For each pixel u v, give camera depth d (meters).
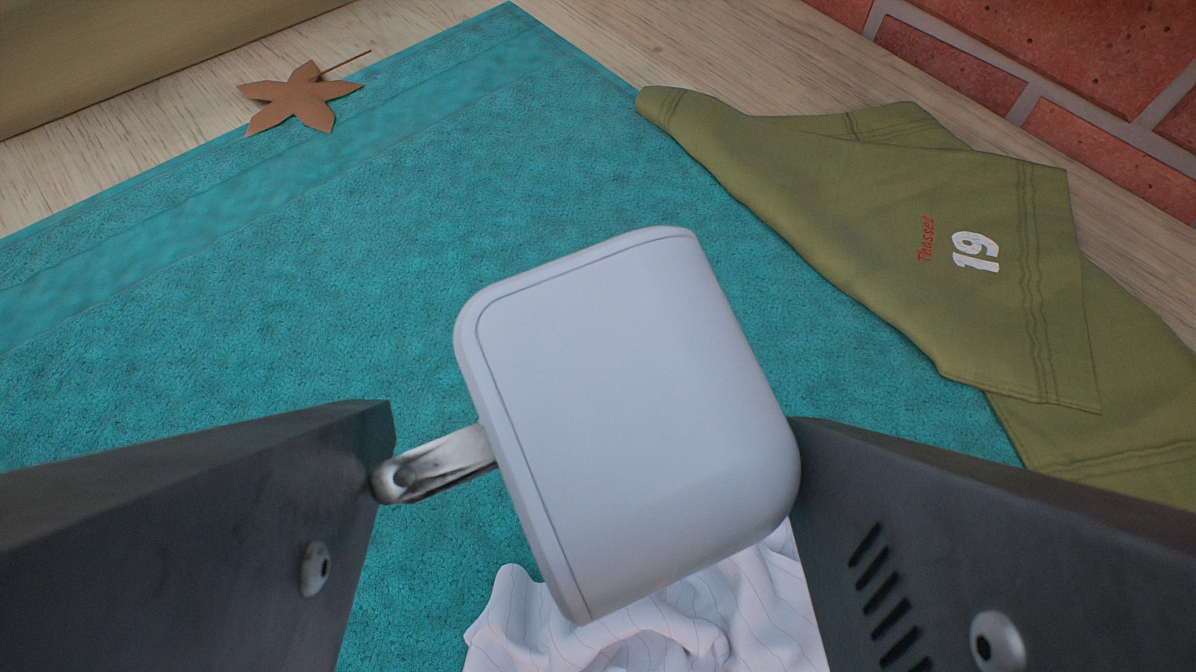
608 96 0.379
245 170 0.340
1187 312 0.311
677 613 0.189
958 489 0.063
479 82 0.383
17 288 0.297
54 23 0.332
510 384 0.089
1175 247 0.333
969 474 0.064
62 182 0.337
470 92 0.378
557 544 0.085
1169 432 0.267
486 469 0.106
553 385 0.089
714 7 0.437
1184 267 0.326
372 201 0.330
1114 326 0.292
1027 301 0.303
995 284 0.308
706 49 0.412
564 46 0.403
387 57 0.393
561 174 0.344
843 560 0.086
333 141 0.353
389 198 0.332
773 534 0.205
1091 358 0.285
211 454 0.056
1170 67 0.318
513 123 0.364
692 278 0.097
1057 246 0.315
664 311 0.093
